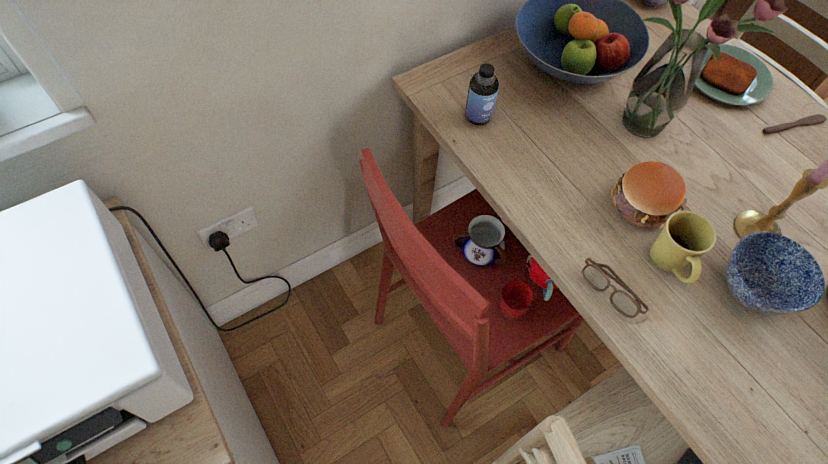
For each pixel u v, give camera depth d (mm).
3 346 747
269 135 1203
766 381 903
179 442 840
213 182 1219
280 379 1630
